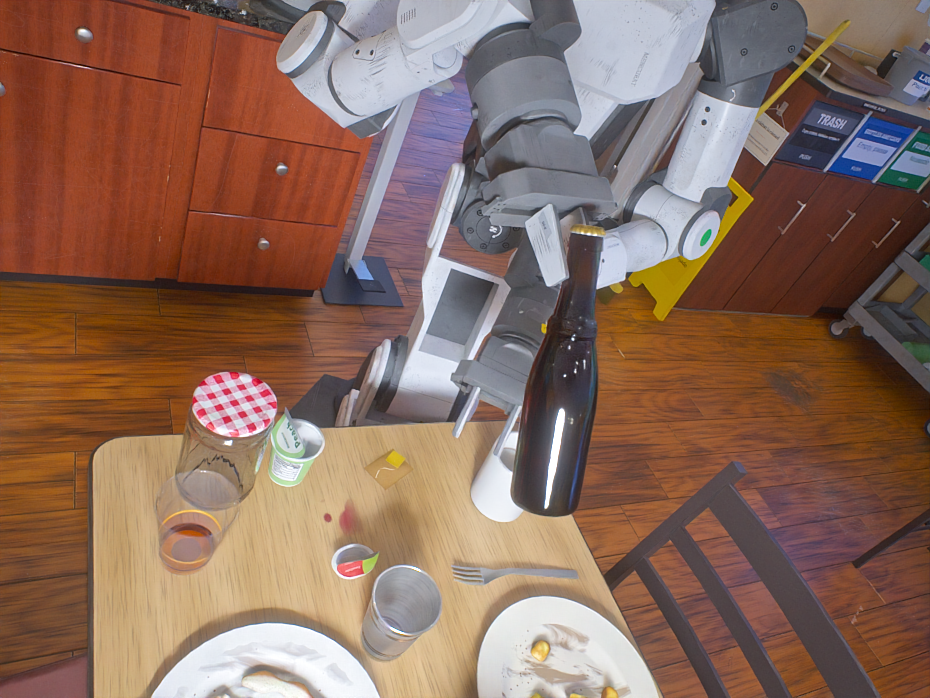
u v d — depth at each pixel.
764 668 1.021
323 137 1.836
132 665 0.681
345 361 2.164
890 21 3.152
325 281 2.203
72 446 1.631
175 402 1.823
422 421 1.268
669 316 3.139
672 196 1.068
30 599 1.373
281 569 0.805
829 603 2.194
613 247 0.925
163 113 1.652
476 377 0.838
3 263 1.773
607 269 0.916
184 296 2.108
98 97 1.579
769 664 1.014
